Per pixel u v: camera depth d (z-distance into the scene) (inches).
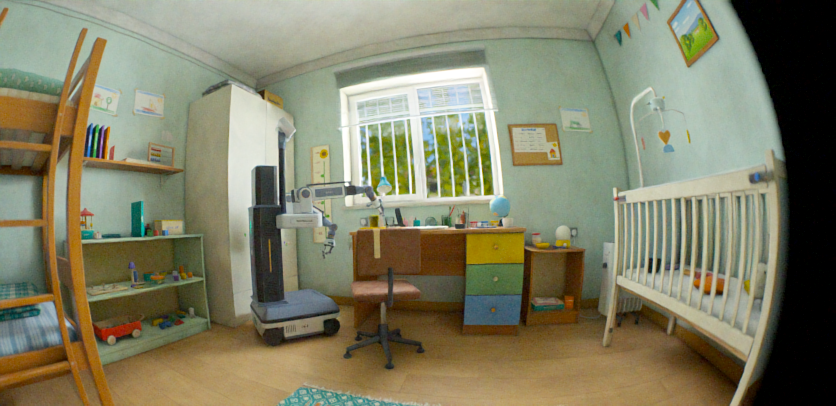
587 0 41.70
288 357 61.87
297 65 108.99
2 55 26.46
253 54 97.32
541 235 74.18
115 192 66.28
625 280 36.13
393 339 62.59
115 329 53.74
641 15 24.63
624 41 38.51
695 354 17.22
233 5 66.62
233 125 81.47
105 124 61.43
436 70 85.89
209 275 84.95
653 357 27.08
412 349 62.75
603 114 60.25
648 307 43.50
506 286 61.41
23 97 20.69
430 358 56.92
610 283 49.75
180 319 76.04
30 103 21.52
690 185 15.70
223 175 80.98
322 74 107.15
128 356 53.61
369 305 91.05
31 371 19.67
